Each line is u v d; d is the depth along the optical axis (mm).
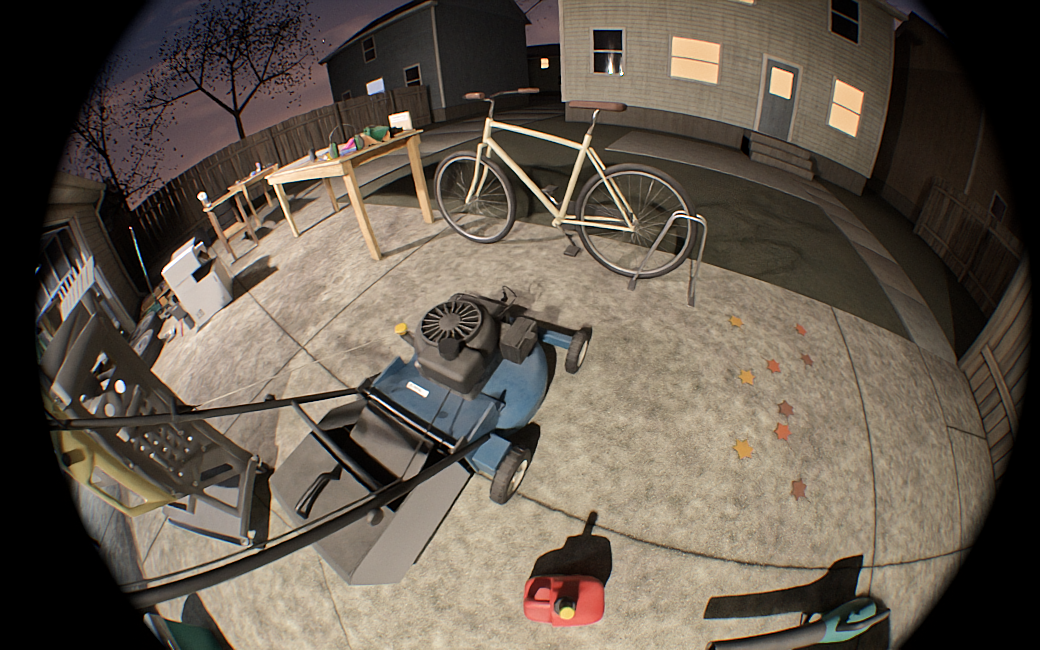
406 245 2104
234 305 1725
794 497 666
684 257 1400
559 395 1125
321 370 1236
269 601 403
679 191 1200
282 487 489
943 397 599
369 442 699
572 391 1136
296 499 475
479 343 809
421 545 621
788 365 1107
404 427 713
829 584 356
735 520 676
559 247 1939
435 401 845
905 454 547
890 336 1101
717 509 721
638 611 521
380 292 1681
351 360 1285
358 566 392
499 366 992
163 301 1917
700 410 1015
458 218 2390
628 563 645
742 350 1211
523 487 862
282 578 497
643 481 843
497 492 714
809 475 706
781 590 431
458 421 785
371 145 1627
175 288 1247
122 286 1488
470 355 759
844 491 596
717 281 1613
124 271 1625
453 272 1785
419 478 519
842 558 403
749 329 1306
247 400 1065
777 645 224
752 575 513
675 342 1285
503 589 608
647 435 969
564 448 961
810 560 465
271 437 934
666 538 686
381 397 815
